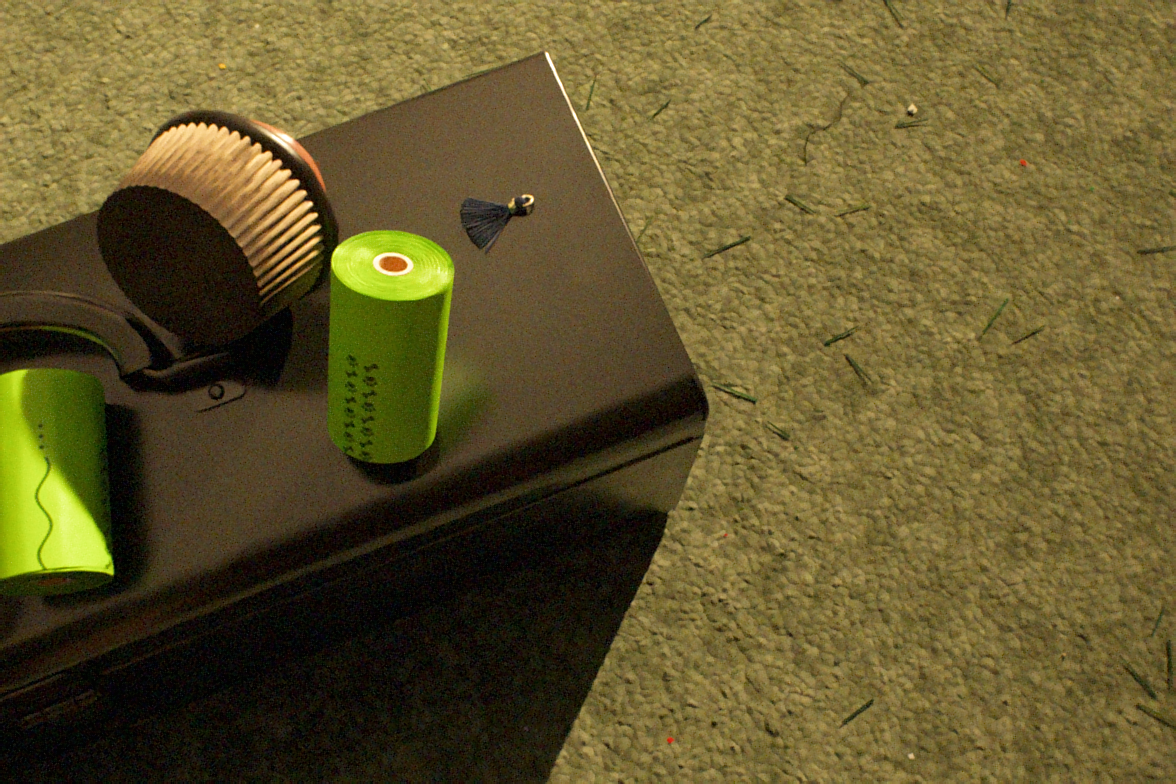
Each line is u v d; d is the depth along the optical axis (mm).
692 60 573
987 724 478
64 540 317
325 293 370
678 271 540
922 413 518
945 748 475
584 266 371
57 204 556
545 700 484
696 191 552
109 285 372
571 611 495
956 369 523
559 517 420
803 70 571
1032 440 513
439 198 379
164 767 479
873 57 572
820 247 542
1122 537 500
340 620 439
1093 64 569
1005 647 487
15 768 461
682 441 383
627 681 486
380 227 377
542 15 583
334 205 379
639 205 550
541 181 381
